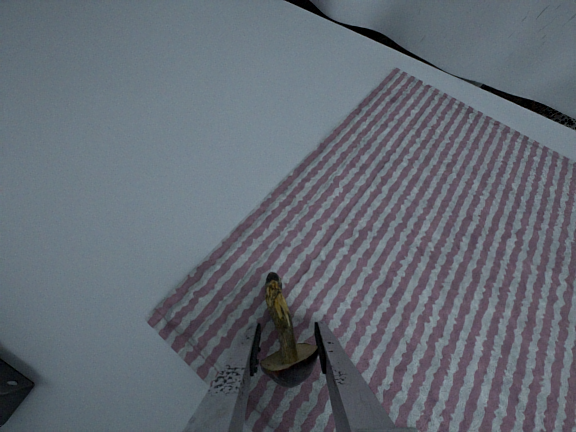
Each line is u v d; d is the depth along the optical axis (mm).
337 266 173
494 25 252
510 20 245
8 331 138
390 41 851
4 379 120
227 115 232
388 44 862
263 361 130
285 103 248
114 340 141
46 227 167
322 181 206
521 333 165
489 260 188
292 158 217
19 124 203
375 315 161
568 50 247
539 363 158
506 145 251
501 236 199
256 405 133
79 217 172
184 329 146
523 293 179
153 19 291
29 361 133
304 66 280
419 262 181
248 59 275
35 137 199
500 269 186
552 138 268
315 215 190
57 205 175
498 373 153
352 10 318
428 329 160
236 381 92
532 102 565
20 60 237
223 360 141
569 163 248
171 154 205
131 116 219
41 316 143
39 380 130
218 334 146
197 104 235
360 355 149
